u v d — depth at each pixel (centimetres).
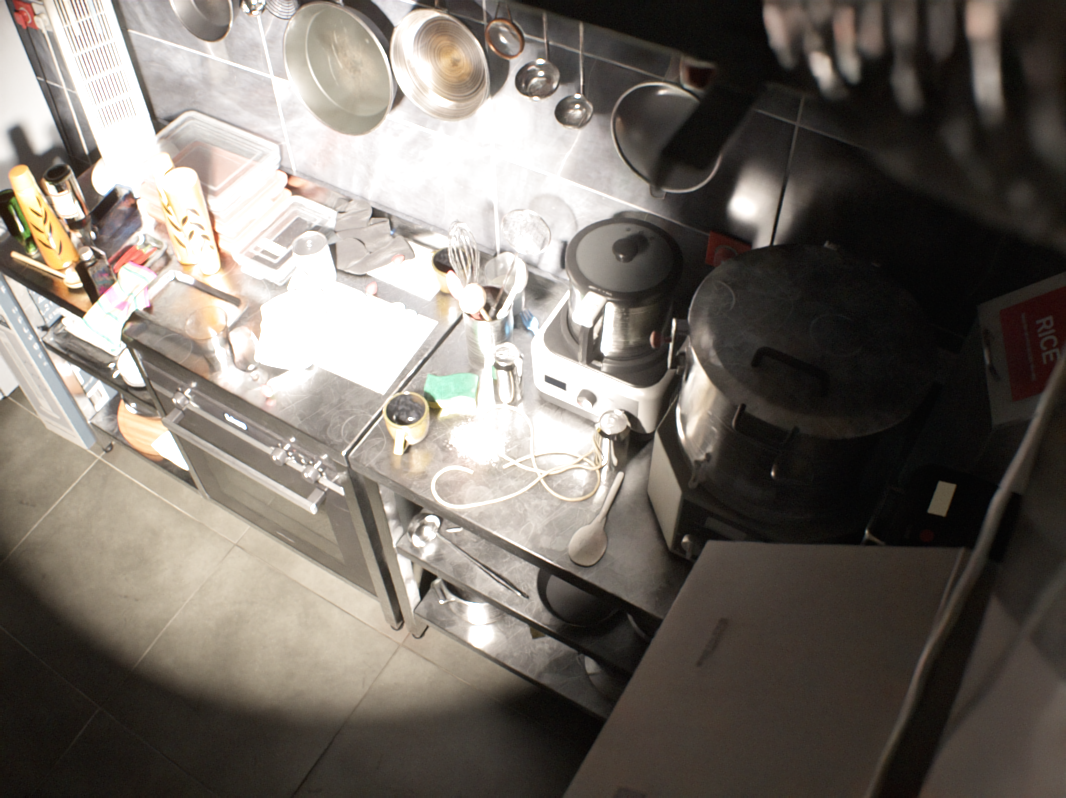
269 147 240.1
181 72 236.9
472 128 197.5
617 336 178.8
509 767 241.2
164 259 230.9
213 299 222.1
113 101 227.9
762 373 143.1
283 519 255.6
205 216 213.6
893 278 156.4
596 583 177.1
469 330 199.3
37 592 271.6
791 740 79.5
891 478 189.5
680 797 81.6
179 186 203.6
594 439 196.6
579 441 196.4
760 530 158.8
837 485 149.2
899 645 80.3
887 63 23.3
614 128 162.6
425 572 275.7
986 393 140.9
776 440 142.1
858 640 83.4
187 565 277.4
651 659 96.9
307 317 210.5
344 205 234.2
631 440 196.3
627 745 89.8
